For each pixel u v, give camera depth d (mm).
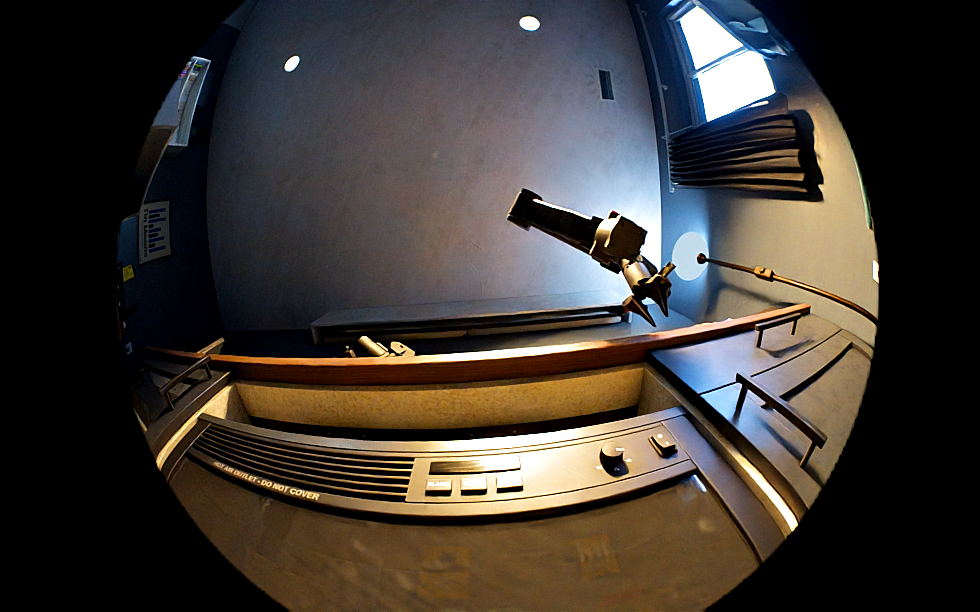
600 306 1892
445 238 2092
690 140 1477
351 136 1878
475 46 1776
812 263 801
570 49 1809
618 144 2001
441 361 417
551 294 2217
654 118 1949
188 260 1653
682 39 1387
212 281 2000
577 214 565
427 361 418
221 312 2089
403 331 1815
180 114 1074
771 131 826
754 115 878
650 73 1807
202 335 1800
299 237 2013
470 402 413
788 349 334
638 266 627
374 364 412
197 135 1382
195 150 1523
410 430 440
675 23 1352
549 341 1751
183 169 1415
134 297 885
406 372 416
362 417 411
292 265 2056
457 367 418
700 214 1652
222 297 2059
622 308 653
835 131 395
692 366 360
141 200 471
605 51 1816
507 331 1904
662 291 592
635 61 1838
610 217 475
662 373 382
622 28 1756
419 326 1907
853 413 110
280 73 1664
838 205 563
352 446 284
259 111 1728
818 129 539
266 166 1857
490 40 1769
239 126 1730
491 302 2106
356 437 389
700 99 1566
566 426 454
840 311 614
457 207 2049
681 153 1623
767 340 383
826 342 304
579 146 1995
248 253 2000
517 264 2162
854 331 497
